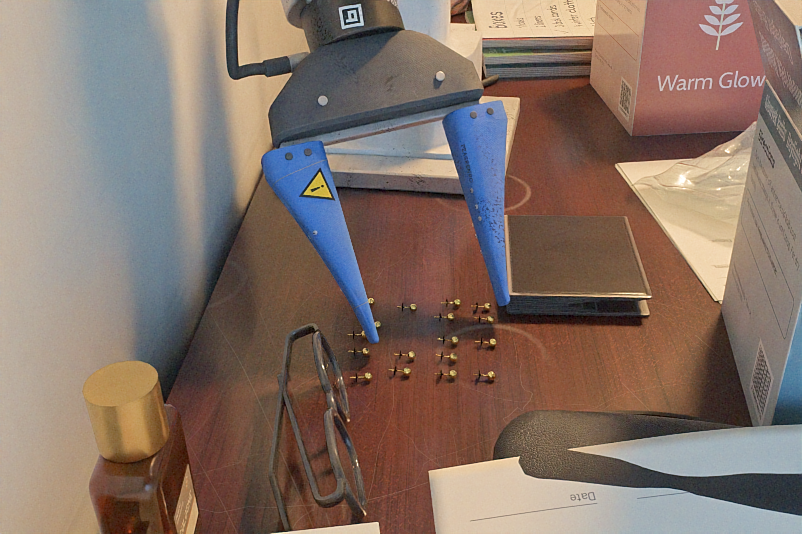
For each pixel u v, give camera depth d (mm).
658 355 505
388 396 479
